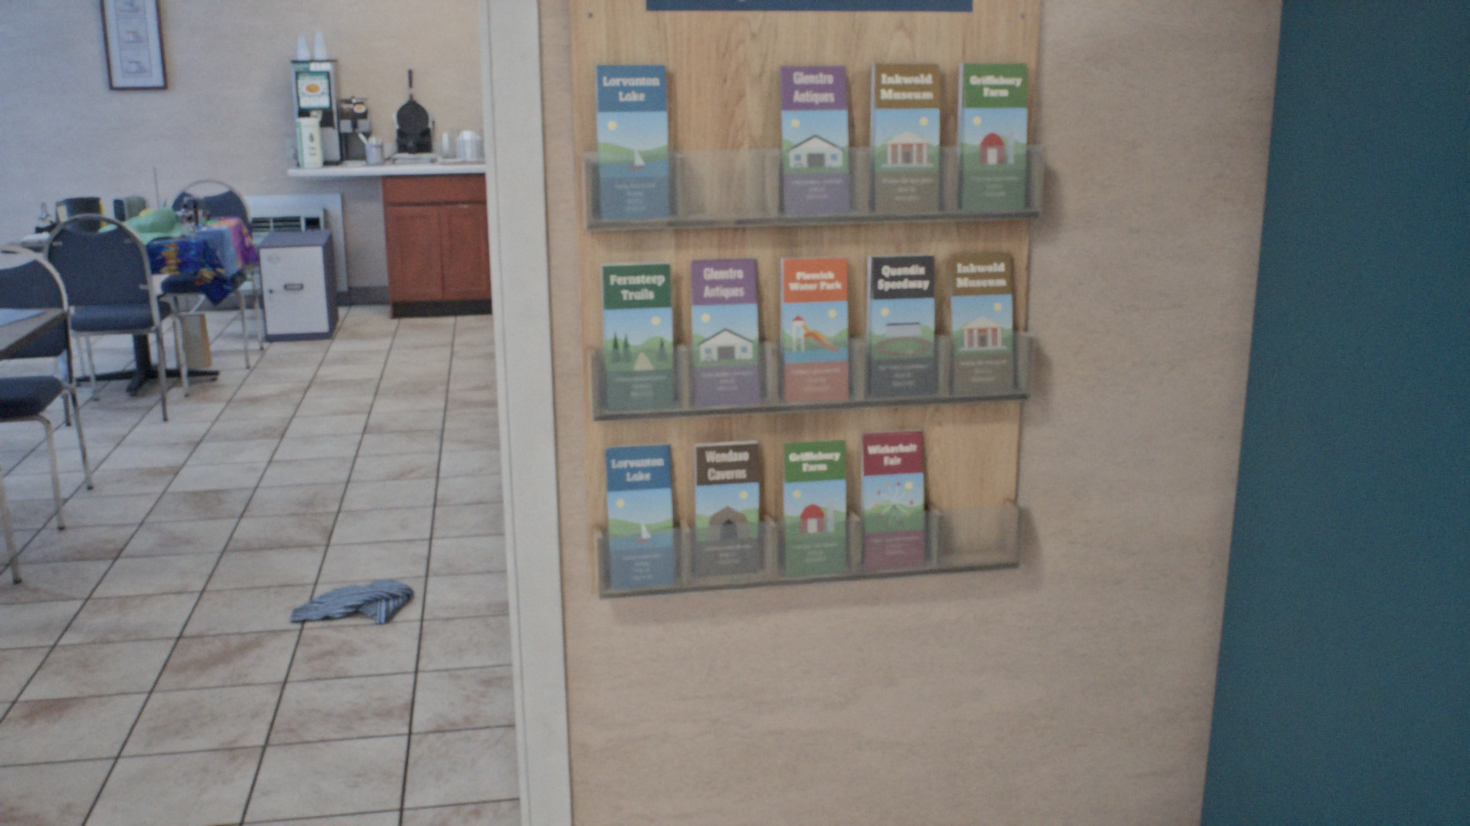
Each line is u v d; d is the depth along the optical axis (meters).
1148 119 2.133
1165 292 2.218
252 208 8.202
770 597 2.235
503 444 2.071
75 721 3.219
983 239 2.120
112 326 5.767
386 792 2.919
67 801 2.872
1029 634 2.344
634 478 2.098
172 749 3.093
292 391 6.348
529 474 2.092
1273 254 2.111
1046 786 2.435
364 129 7.952
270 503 4.782
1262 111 2.165
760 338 2.097
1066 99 2.100
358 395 6.272
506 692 3.377
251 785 2.947
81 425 4.834
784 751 2.317
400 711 3.279
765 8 1.964
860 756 2.347
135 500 4.815
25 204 7.971
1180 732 2.458
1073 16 2.067
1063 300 2.189
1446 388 1.730
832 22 1.988
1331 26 1.927
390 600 3.898
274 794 2.908
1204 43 2.117
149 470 5.161
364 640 3.673
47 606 3.891
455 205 7.887
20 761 3.033
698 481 2.110
